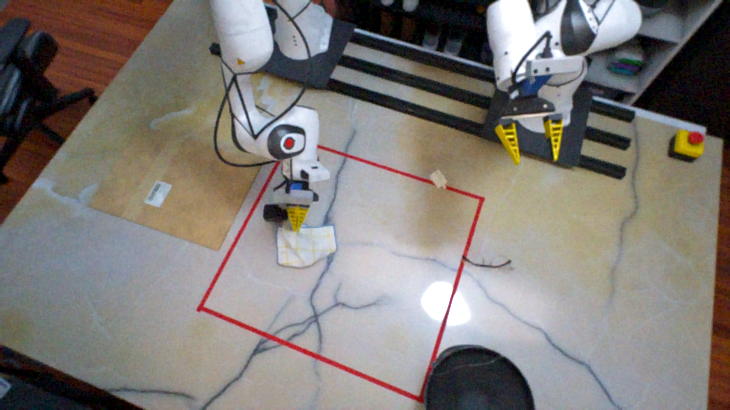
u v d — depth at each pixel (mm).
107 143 1411
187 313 1192
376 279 1230
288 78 1517
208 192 1336
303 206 1213
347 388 1115
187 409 1096
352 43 1580
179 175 1360
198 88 1500
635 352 1150
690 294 1211
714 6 1733
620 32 1075
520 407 1052
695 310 1193
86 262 1251
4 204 2286
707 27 1889
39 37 2034
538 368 1134
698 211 1312
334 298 1208
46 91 2040
